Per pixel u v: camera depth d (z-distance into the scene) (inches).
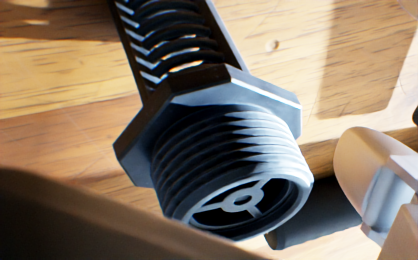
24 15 4.67
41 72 5.23
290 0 5.71
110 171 7.04
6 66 5.04
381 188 5.05
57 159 6.42
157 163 3.75
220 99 3.68
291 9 5.82
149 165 4.03
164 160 3.63
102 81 5.61
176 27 4.21
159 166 3.67
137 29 4.30
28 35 4.84
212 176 3.41
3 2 4.52
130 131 3.75
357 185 5.31
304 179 3.84
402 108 9.06
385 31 6.92
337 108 8.09
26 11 4.65
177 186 3.51
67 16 4.82
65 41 5.03
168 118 3.63
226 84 3.57
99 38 5.14
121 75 5.64
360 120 8.76
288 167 3.63
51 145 6.17
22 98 5.42
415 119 8.80
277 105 4.04
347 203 9.67
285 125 4.10
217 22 4.33
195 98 3.56
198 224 4.03
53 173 6.62
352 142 5.53
